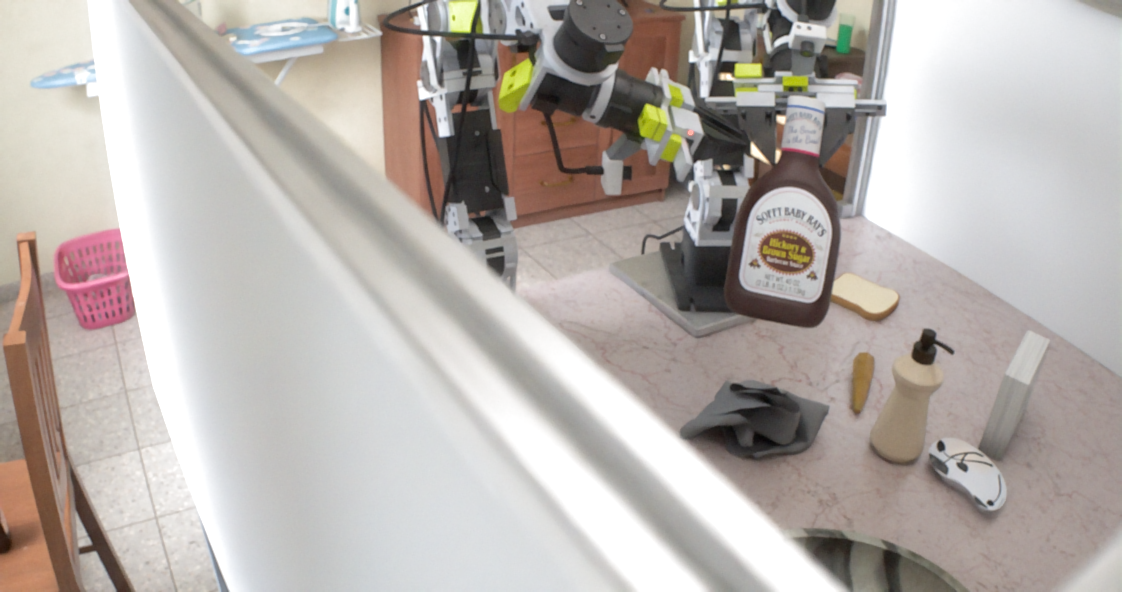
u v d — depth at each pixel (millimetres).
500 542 155
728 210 1288
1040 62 1211
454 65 1056
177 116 379
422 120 1144
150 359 1079
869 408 1157
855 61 3033
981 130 1367
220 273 360
